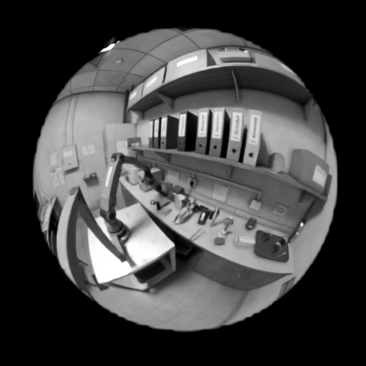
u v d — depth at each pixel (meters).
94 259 0.235
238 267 0.393
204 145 0.568
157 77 0.542
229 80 0.383
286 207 0.469
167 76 0.489
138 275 0.577
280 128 0.384
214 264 0.532
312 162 0.165
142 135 1.421
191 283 0.691
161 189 1.147
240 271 0.388
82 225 1.033
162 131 0.750
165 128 0.720
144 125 1.319
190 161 0.989
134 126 1.450
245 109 0.508
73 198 0.100
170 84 0.541
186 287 0.633
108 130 1.079
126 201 1.519
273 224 0.561
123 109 1.431
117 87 0.988
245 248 0.461
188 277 0.777
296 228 0.320
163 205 0.901
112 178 0.399
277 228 0.531
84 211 0.148
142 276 0.579
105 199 0.374
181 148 0.683
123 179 1.400
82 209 0.143
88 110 0.852
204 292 0.551
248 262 0.353
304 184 0.230
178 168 1.096
